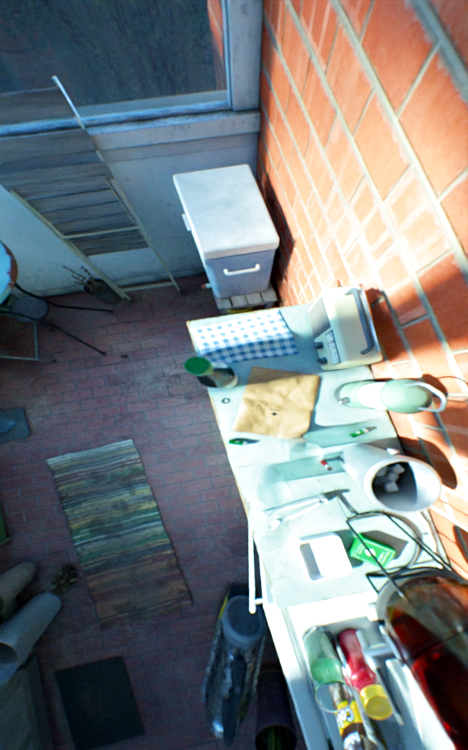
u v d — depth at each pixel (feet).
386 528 1.591
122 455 4.303
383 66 0.938
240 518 4.207
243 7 1.570
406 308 1.228
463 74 0.720
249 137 2.370
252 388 1.677
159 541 4.112
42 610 3.707
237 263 2.536
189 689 3.844
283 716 3.291
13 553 4.082
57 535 4.129
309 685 1.559
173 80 4.164
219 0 2.241
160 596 4.003
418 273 1.101
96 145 2.183
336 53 1.135
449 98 0.766
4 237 3.122
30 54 1.669
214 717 2.813
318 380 1.705
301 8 1.266
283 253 2.787
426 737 1.172
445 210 0.888
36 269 3.868
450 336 1.036
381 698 1.222
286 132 1.822
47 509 4.184
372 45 0.953
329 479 1.629
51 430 4.370
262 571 1.910
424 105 0.843
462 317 0.957
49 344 4.589
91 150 2.167
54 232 2.914
